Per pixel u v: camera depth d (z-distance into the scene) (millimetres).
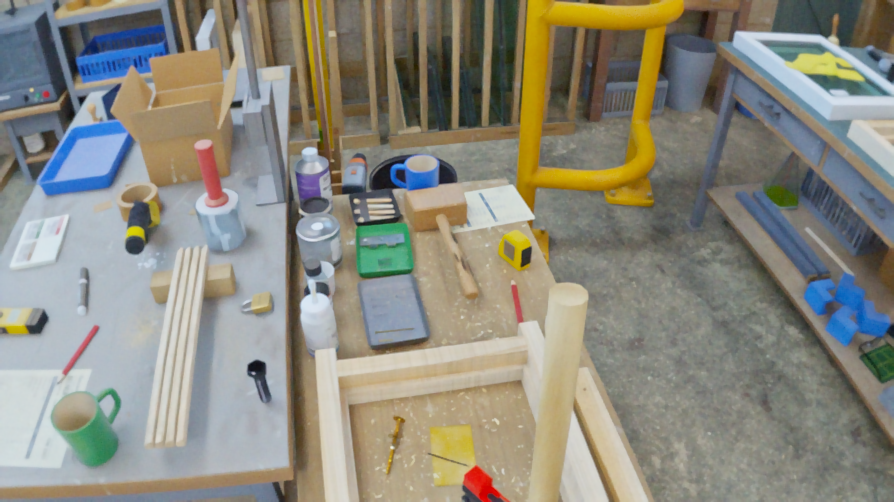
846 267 2202
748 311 2352
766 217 2396
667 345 2224
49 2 2516
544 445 431
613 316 2340
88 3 2693
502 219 1498
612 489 942
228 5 3050
